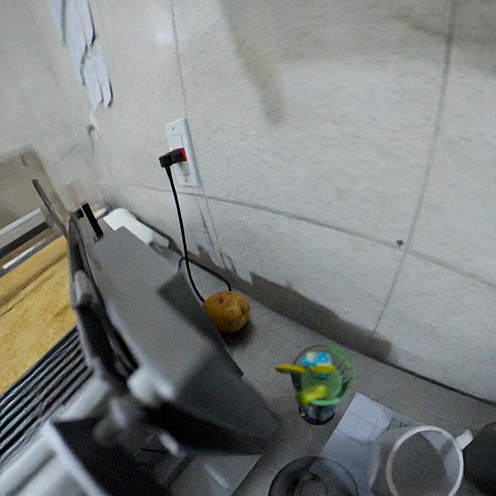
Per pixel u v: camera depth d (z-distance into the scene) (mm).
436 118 106
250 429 113
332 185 190
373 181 166
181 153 261
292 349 316
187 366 55
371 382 271
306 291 321
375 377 276
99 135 465
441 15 56
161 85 200
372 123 134
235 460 167
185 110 214
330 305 310
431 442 170
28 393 89
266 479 174
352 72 112
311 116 154
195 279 438
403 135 128
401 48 84
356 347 344
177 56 156
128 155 405
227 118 195
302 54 116
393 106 117
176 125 232
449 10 52
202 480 143
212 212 332
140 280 85
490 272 148
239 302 316
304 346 320
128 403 51
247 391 92
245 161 226
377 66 101
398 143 134
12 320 78
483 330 183
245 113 181
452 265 169
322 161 179
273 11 93
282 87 145
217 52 138
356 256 229
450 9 51
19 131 455
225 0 93
